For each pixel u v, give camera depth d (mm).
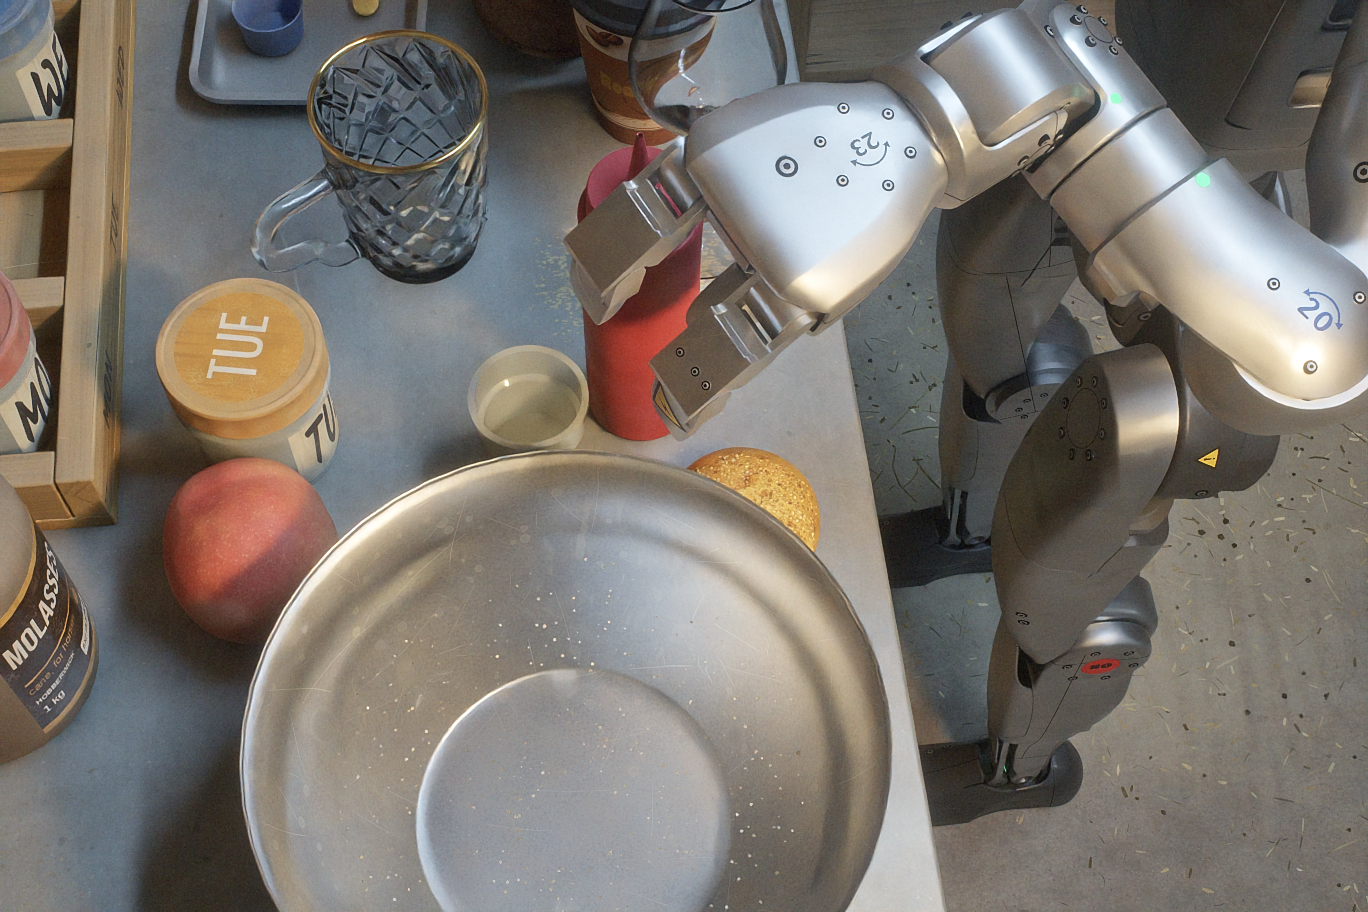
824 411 938
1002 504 1274
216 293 857
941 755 1716
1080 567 1241
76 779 841
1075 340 1511
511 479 808
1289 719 1783
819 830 778
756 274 681
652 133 1002
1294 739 1774
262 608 825
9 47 926
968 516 1757
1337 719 1784
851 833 746
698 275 831
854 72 1949
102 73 973
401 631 823
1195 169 728
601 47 941
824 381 946
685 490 804
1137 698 1790
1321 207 756
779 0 1065
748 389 943
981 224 1316
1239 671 1805
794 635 806
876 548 903
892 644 879
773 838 803
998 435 1591
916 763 852
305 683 782
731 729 842
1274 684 1800
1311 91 940
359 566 792
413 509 796
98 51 980
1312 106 939
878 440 1919
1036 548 1229
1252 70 920
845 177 681
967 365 1490
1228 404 747
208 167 1003
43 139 953
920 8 1984
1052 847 1720
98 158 947
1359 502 1895
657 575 838
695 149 681
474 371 945
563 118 1022
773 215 673
